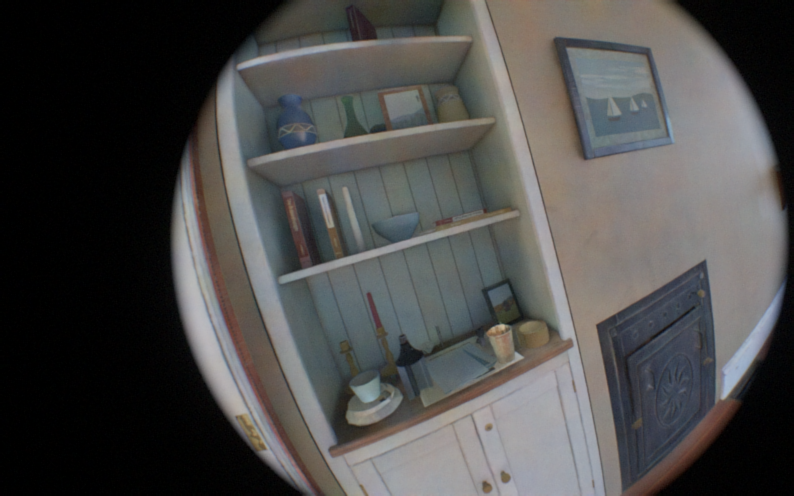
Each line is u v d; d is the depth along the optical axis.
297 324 0.670
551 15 0.818
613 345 0.861
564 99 0.820
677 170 1.019
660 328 0.960
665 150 0.994
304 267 0.684
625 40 0.945
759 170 1.375
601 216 0.858
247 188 0.525
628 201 0.905
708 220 1.096
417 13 0.958
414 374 0.725
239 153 0.517
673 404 0.990
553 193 0.793
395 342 0.972
